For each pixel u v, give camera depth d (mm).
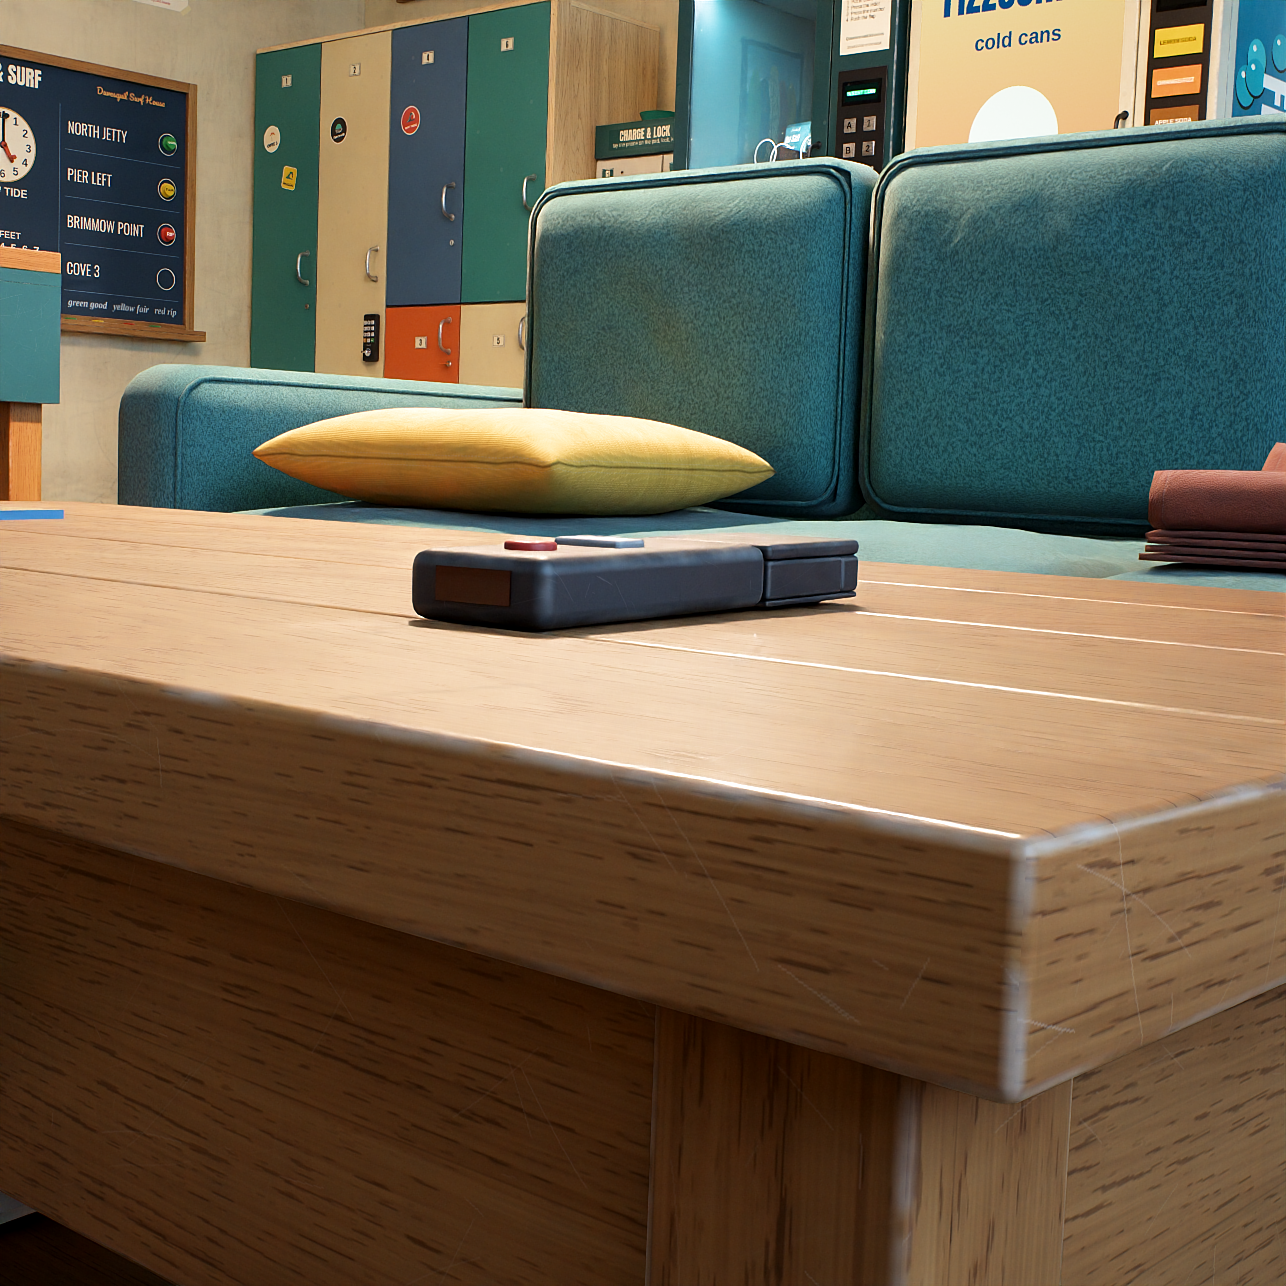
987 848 231
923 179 1975
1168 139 1807
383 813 305
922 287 1966
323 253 6415
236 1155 393
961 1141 280
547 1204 332
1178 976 261
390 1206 361
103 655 386
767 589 564
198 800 338
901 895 239
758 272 2094
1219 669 443
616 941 272
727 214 2125
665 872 265
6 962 450
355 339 6326
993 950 231
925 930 237
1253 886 278
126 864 414
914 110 4687
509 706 330
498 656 412
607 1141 322
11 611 476
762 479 2057
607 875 273
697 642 462
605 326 2266
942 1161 277
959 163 1957
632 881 269
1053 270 1856
